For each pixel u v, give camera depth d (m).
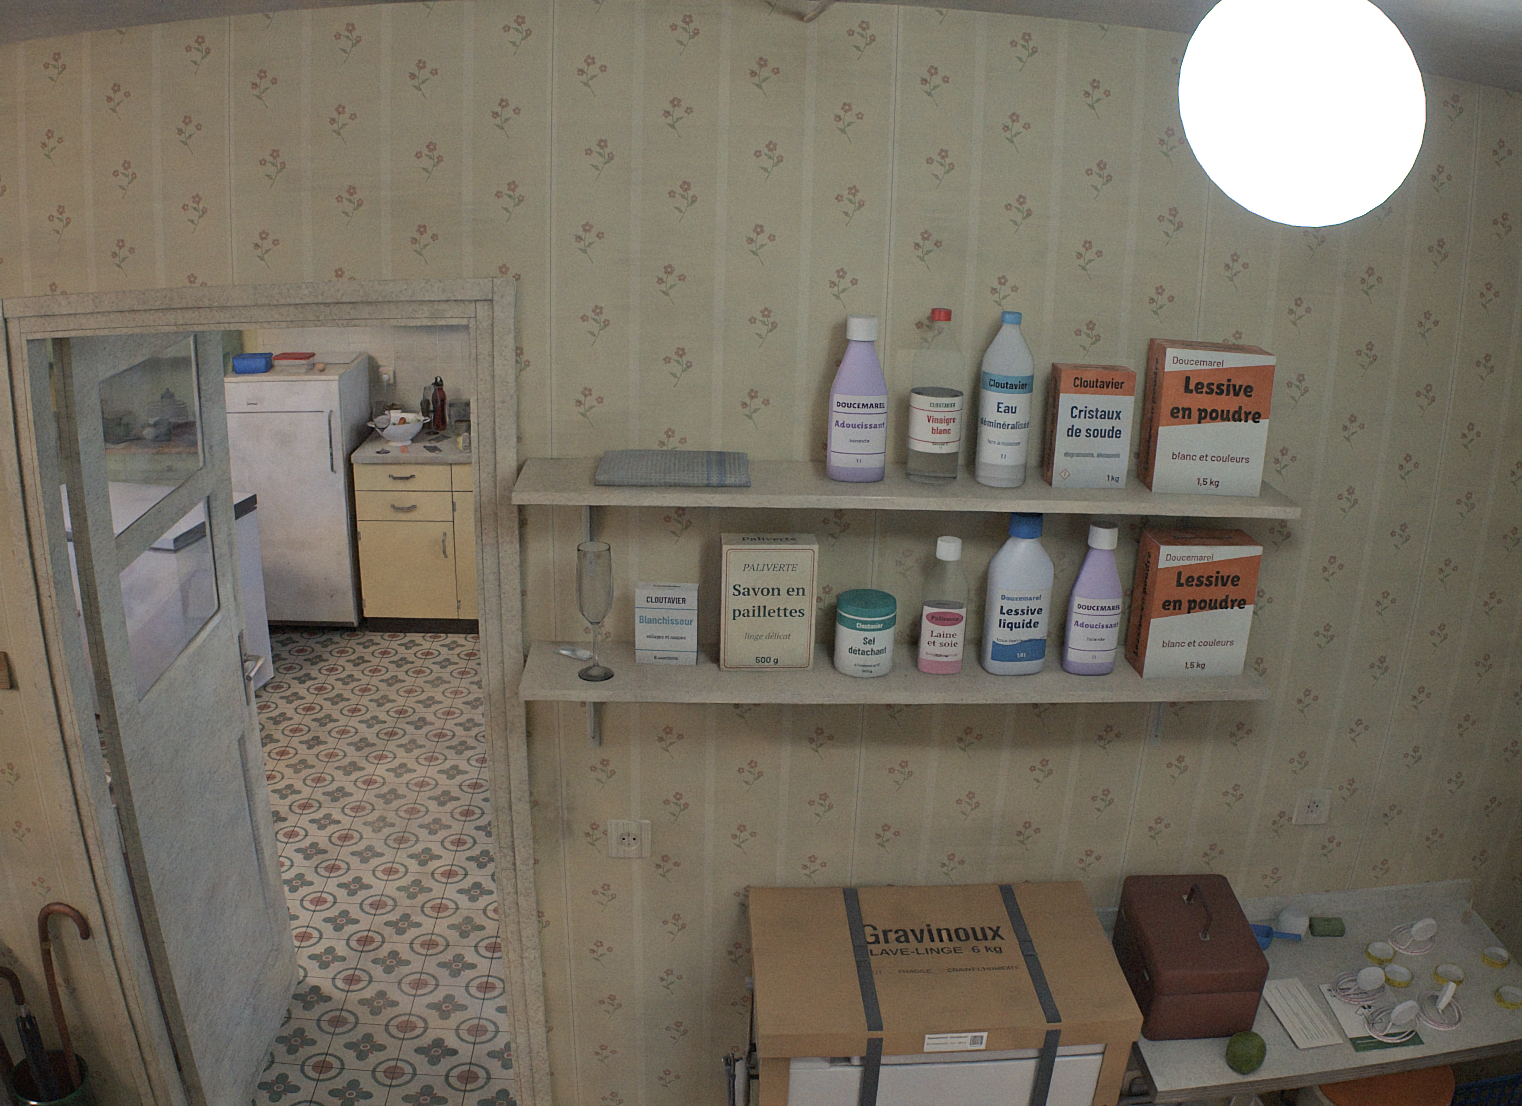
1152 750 2.368
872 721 2.322
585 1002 2.512
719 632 2.157
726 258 2.042
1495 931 2.581
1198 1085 2.035
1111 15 1.776
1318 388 2.144
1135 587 2.183
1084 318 2.092
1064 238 2.047
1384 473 2.201
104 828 2.374
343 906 3.963
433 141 1.958
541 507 2.168
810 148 1.987
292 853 4.232
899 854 2.418
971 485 2.049
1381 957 2.351
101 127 1.912
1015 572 2.089
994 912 2.304
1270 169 0.800
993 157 1.999
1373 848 2.475
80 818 2.342
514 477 2.140
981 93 1.964
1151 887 2.355
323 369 5.635
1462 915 2.468
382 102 1.932
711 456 2.072
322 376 5.568
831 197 2.014
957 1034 1.992
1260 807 2.424
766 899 2.338
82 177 1.938
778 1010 2.034
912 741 2.339
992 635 2.135
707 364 2.098
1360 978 2.235
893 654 2.160
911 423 2.026
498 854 2.388
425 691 5.487
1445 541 2.250
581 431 2.127
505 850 2.386
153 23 1.847
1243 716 2.353
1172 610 2.112
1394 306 2.096
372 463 5.725
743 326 2.079
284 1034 3.345
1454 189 2.025
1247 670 2.187
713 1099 2.611
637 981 2.497
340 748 4.966
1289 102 0.765
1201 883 2.363
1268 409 2.001
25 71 1.867
